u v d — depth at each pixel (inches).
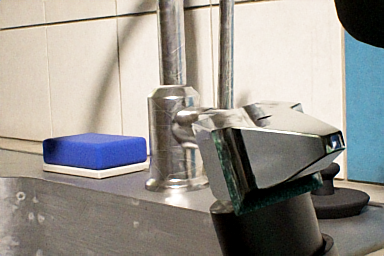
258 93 25.30
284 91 24.39
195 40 27.51
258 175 6.68
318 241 7.74
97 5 32.11
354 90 22.27
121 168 25.77
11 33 38.31
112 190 22.91
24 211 26.34
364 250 14.81
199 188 22.38
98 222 23.06
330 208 17.56
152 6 29.24
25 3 36.89
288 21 23.97
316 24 23.12
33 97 37.19
